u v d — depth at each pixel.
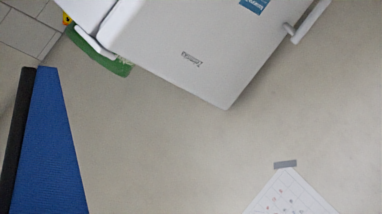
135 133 2.992
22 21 3.088
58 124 0.132
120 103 3.044
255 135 2.797
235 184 2.791
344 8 2.756
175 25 2.466
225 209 2.787
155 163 2.934
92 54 2.734
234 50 2.664
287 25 2.720
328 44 2.754
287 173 2.721
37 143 0.129
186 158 2.887
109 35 2.369
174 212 2.864
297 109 2.753
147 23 2.402
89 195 3.020
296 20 2.754
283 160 2.737
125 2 2.369
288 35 2.821
